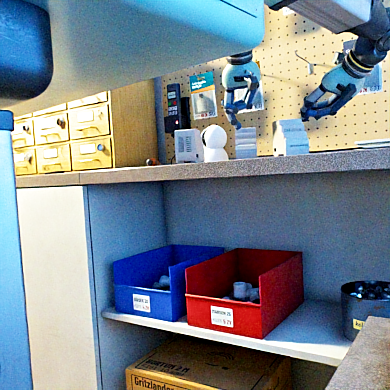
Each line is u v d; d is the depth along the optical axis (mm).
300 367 1231
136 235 1343
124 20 354
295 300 1119
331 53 1107
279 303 1022
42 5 314
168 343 1335
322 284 1172
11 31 297
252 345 930
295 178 1191
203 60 492
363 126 1077
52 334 1293
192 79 1261
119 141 1302
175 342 1339
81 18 344
